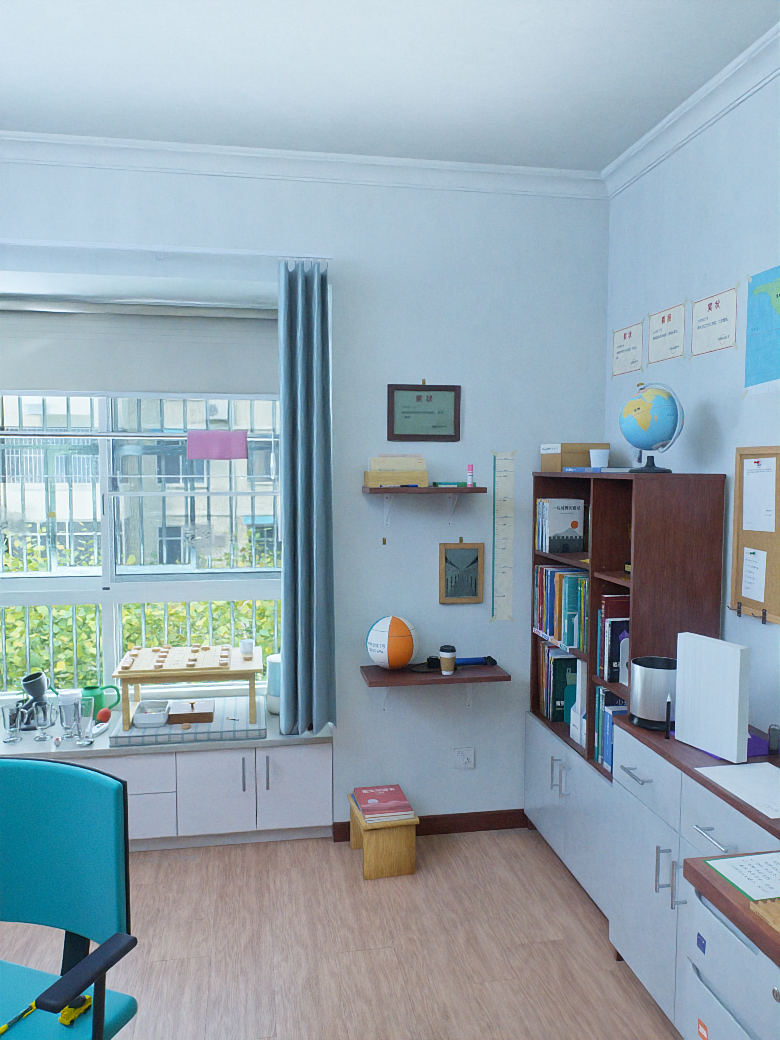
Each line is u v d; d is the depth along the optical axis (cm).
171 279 306.9
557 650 325.3
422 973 244.6
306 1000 232.1
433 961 250.6
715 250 256.5
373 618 326.9
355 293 316.2
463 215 321.2
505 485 332.3
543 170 318.0
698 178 265.8
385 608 327.5
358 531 323.3
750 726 236.0
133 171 298.9
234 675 323.2
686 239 273.5
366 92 254.3
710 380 260.1
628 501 276.7
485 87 250.8
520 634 338.2
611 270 330.3
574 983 240.0
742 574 242.2
